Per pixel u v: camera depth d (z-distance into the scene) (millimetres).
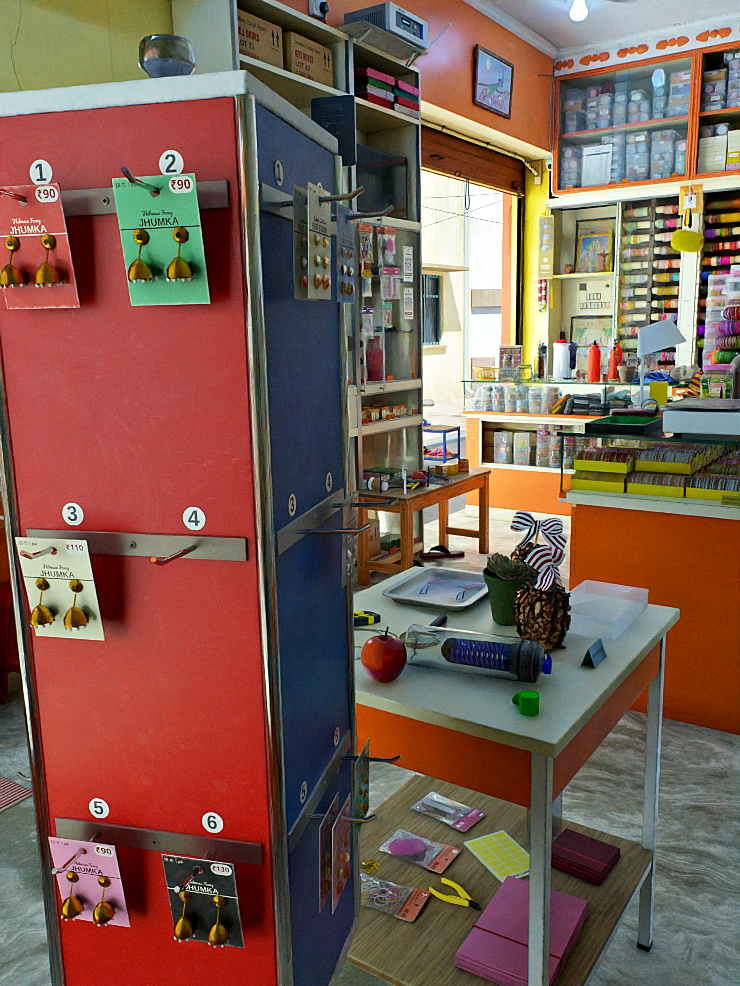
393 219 4448
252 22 3516
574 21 5652
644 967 1770
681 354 6336
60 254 676
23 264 686
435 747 1301
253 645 726
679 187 6112
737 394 3255
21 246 681
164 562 662
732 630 2697
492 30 5463
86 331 707
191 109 649
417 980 1432
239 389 684
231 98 640
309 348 801
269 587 707
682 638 2791
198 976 809
